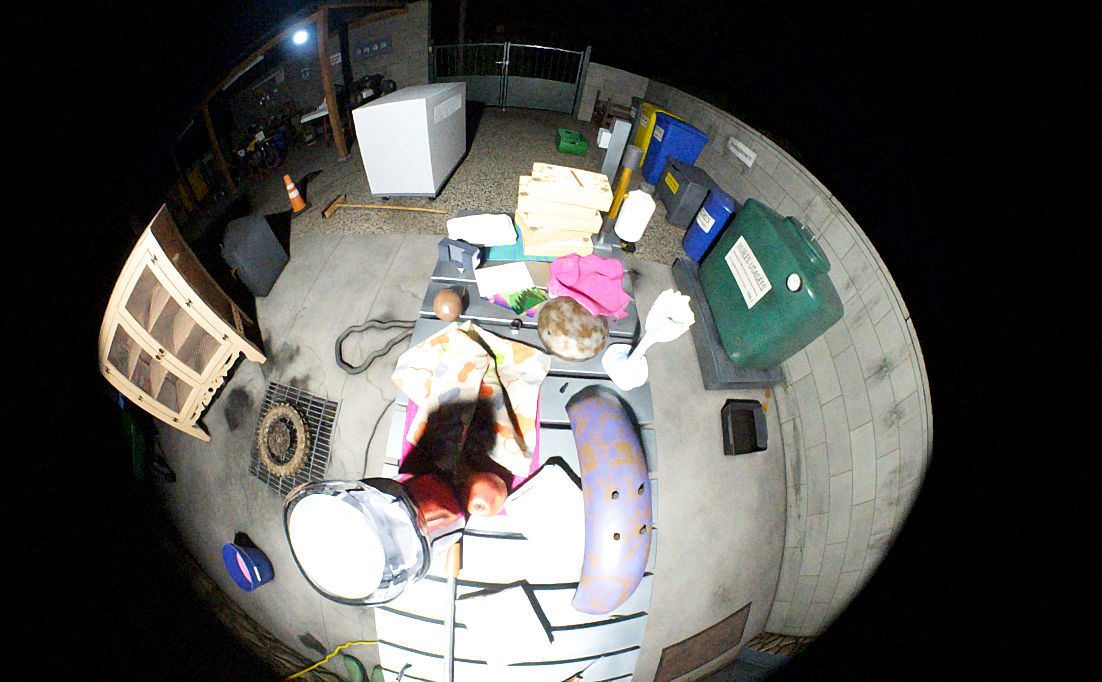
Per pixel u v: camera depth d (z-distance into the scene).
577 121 3.995
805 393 1.055
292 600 0.408
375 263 1.614
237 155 3.253
